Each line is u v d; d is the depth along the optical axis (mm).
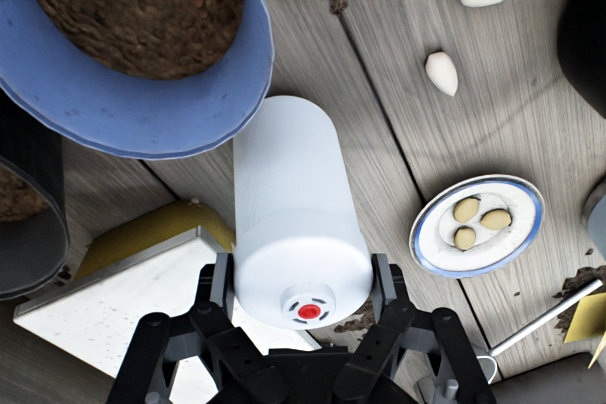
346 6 291
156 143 244
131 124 245
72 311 323
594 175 429
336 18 296
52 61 230
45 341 409
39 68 222
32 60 220
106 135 236
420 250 429
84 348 351
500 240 451
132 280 313
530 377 655
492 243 454
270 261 236
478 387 207
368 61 318
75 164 330
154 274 313
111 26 238
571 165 416
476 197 413
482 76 341
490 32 320
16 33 214
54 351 414
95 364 366
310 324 258
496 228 433
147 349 202
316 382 201
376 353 207
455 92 346
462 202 409
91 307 323
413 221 427
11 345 380
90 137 231
